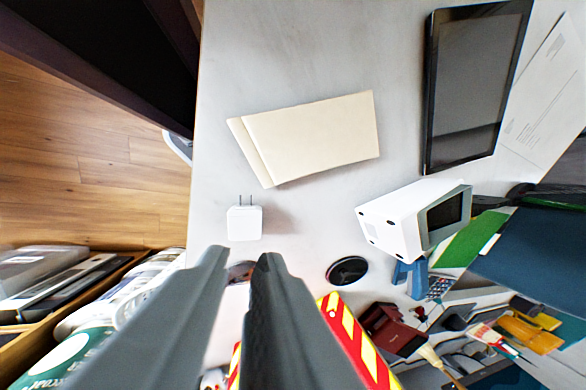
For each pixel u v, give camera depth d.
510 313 0.705
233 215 0.146
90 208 0.711
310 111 0.137
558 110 0.243
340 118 0.147
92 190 0.687
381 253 0.270
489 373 0.534
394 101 0.168
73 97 0.565
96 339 0.420
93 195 0.695
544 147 0.272
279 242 0.203
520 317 0.716
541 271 0.332
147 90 0.242
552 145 0.276
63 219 0.701
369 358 0.177
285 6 0.117
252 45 0.121
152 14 0.157
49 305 0.465
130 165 0.687
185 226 0.858
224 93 0.128
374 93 0.159
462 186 0.173
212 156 0.143
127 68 0.197
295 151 0.148
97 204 0.712
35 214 0.668
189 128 0.415
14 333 0.403
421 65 0.160
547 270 0.326
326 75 0.142
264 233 0.191
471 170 0.246
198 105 0.126
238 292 0.219
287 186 0.175
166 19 0.167
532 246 0.354
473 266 0.423
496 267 0.387
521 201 0.285
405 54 0.152
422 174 0.216
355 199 0.208
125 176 0.698
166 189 0.761
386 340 0.298
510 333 0.655
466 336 0.637
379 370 0.166
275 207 0.181
